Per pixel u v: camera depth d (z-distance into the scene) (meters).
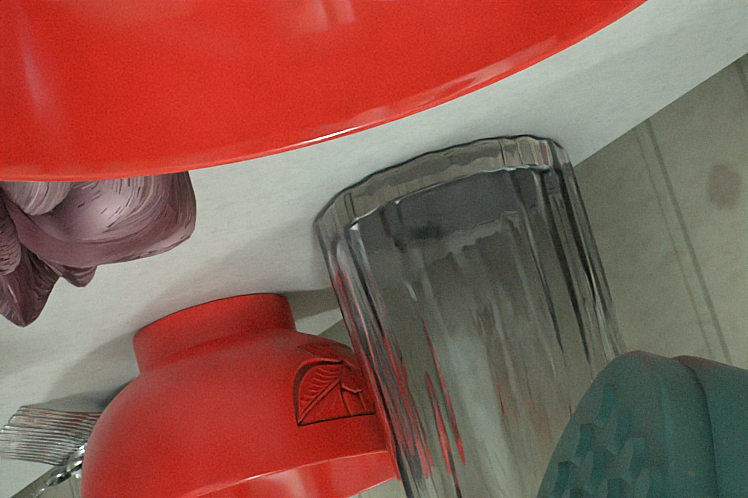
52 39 0.255
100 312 0.587
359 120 0.269
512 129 0.523
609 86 0.510
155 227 0.405
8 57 0.250
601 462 0.121
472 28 0.266
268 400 0.577
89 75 0.259
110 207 0.383
